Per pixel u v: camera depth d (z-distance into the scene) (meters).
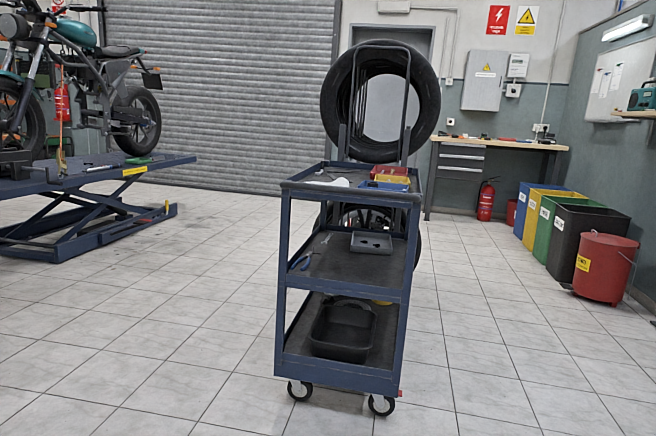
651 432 1.633
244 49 5.050
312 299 2.055
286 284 1.476
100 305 2.280
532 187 4.305
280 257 1.457
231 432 1.465
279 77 5.039
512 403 1.726
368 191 1.273
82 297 2.356
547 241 3.401
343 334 1.748
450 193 5.039
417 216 1.341
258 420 1.528
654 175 2.840
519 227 4.199
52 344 1.906
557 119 4.665
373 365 1.553
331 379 1.526
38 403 1.547
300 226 4.080
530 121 4.716
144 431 1.446
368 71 2.586
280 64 5.013
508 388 1.821
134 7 5.188
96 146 5.737
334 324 1.824
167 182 5.541
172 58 5.231
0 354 1.815
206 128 5.334
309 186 1.301
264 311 2.335
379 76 5.047
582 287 2.793
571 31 4.465
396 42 2.050
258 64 5.059
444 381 1.833
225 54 5.103
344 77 2.153
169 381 1.706
